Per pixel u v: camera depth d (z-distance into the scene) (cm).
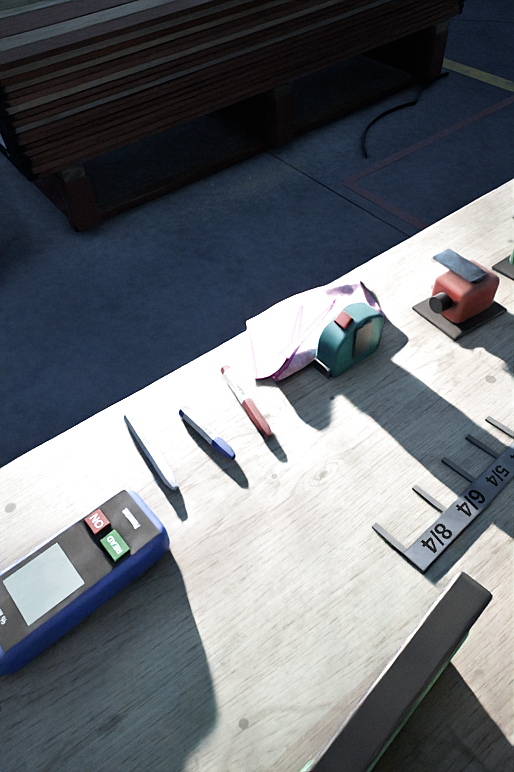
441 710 44.1
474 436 60.2
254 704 45.1
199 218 249.8
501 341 68.8
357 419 62.5
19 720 45.4
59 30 207.1
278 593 50.6
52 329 208.4
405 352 68.6
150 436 62.6
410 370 66.7
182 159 283.6
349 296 74.9
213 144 291.6
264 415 63.6
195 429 62.1
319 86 327.9
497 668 45.8
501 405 62.6
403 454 59.2
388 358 68.1
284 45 249.8
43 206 262.6
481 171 259.8
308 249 230.9
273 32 243.4
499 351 67.8
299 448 60.4
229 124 304.6
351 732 32.0
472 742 42.7
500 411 62.1
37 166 216.6
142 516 52.5
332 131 292.8
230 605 50.2
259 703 45.1
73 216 237.6
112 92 216.6
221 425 63.0
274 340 70.6
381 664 46.5
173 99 233.4
